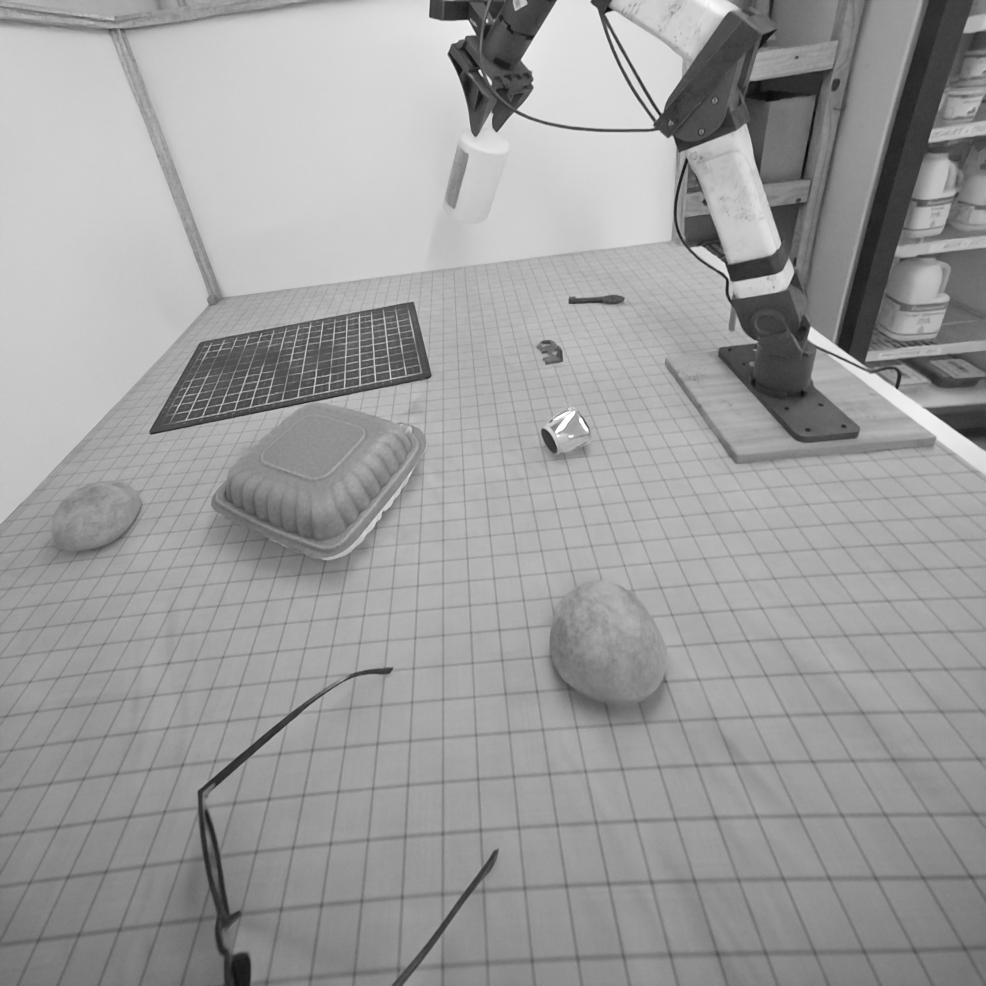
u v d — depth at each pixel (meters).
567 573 0.504
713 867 0.326
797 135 1.412
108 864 0.367
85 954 0.333
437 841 0.350
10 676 0.493
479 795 0.366
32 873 0.370
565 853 0.337
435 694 0.425
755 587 0.469
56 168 0.829
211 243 1.218
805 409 0.627
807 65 1.298
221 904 0.310
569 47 1.041
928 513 0.515
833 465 0.579
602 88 1.076
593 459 0.633
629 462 0.621
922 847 0.326
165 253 1.095
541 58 1.049
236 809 0.380
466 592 0.500
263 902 0.338
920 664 0.406
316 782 0.386
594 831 0.344
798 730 0.378
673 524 0.537
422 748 0.394
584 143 1.125
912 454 0.580
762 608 0.452
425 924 0.321
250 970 0.305
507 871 0.334
